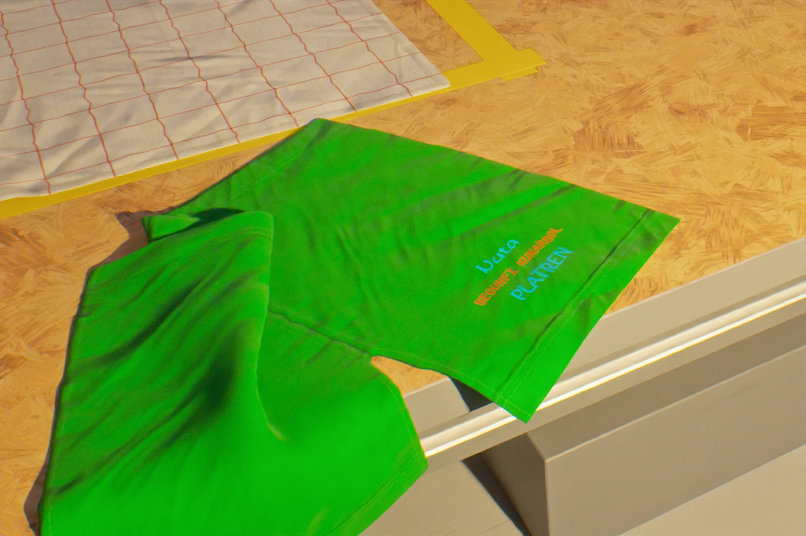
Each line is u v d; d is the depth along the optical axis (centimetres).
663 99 88.8
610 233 74.4
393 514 115.2
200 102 88.2
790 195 78.4
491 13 100.9
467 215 76.0
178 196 78.1
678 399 110.3
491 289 69.8
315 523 60.7
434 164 81.0
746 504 116.3
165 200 77.8
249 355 62.2
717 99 88.8
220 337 64.2
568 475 106.2
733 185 79.3
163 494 57.2
